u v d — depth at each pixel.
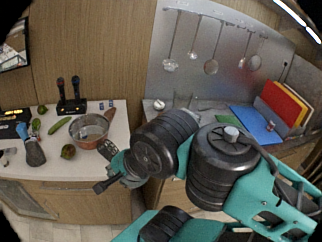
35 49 0.682
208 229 0.270
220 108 1.174
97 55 0.865
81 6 0.629
